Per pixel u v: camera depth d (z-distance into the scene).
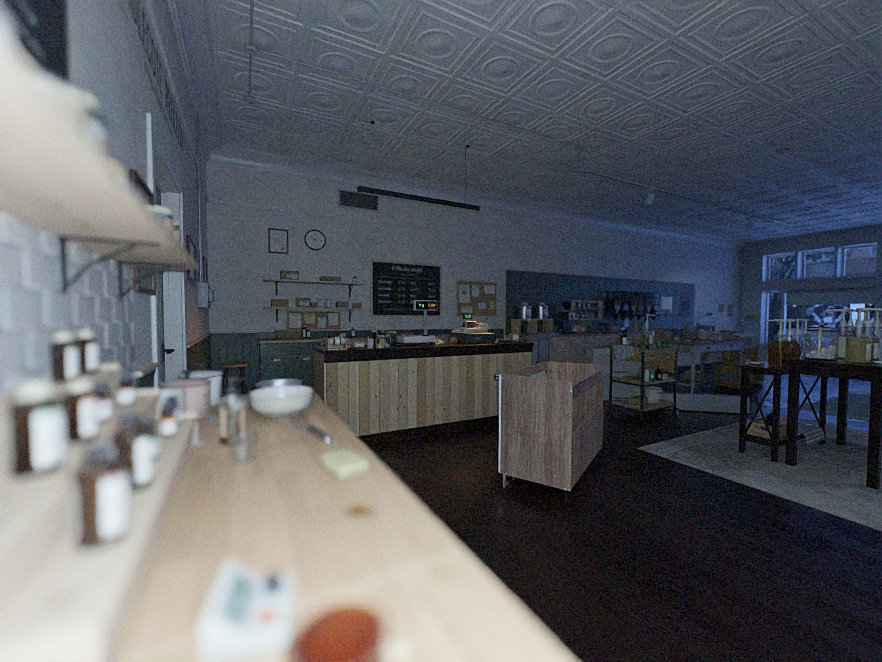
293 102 3.654
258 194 4.914
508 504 2.476
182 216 2.564
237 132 4.263
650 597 1.661
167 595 0.452
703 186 5.947
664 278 9.068
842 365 2.819
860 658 1.368
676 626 1.507
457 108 3.748
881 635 1.468
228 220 4.765
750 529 2.196
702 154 4.791
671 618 1.546
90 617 0.319
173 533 0.580
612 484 2.776
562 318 7.271
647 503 2.496
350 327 5.542
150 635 0.396
